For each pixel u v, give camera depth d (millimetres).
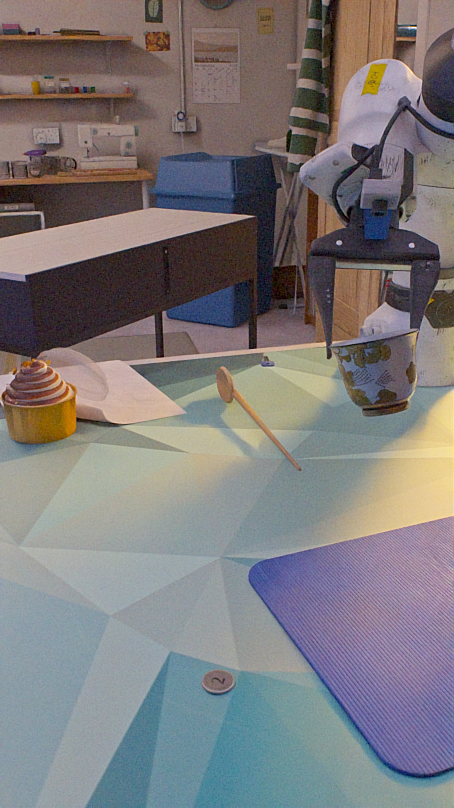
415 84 878
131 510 827
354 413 1068
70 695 574
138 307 2287
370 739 528
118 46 4668
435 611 657
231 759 518
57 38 4359
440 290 1120
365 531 783
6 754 524
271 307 4588
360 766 511
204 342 3963
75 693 576
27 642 630
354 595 679
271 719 550
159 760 518
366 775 504
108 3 4574
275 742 531
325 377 1203
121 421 1049
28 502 846
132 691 577
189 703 565
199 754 522
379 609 660
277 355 1305
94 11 4570
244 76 4905
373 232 801
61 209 4919
